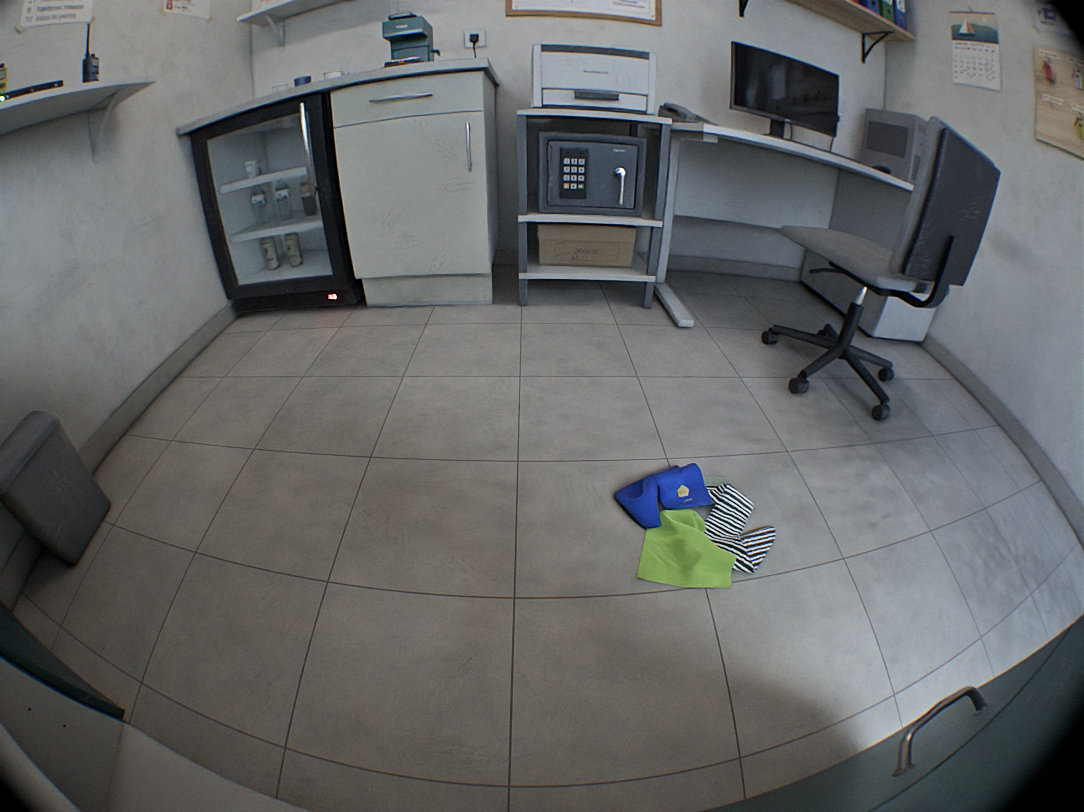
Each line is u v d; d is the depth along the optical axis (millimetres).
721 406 1030
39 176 454
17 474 386
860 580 557
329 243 1345
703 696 448
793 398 1050
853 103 1259
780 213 1542
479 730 430
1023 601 328
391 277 1499
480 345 1301
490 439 947
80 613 425
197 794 193
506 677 504
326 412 1028
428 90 1035
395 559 680
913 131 949
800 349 1287
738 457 872
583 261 1503
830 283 1601
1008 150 561
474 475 855
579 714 449
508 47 1317
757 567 625
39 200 483
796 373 1158
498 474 857
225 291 1445
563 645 547
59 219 578
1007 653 259
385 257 1384
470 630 571
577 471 861
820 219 1530
